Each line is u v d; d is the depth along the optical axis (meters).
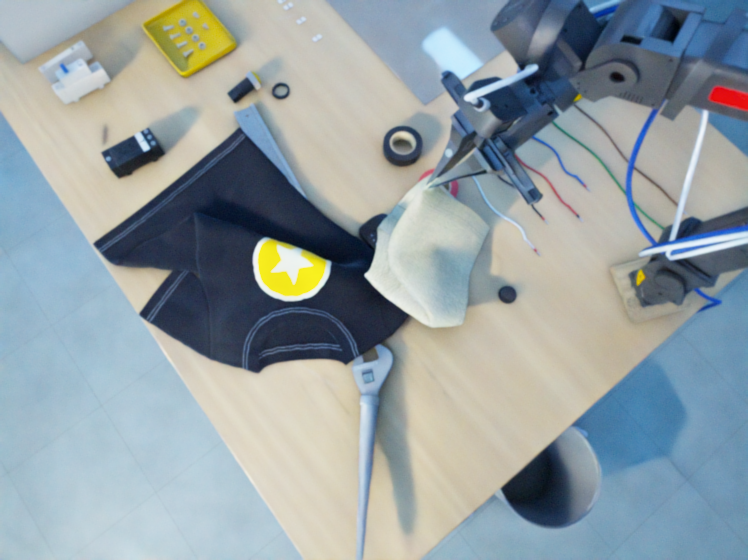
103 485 1.501
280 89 0.884
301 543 0.686
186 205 0.816
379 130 0.864
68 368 1.595
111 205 0.820
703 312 1.667
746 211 0.572
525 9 0.470
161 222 0.807
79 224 0.810
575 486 1.357
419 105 0.878
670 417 1.573
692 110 0.881
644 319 0.764
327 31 0.919
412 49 0.911
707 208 0.830
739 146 1.841
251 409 0.734
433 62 0.903
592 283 0.792
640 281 0.751
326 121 0.867
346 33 0.919
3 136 1.820
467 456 0.719
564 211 0.826
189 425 1.551
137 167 0.829
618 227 0.819
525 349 0.762
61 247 1.706
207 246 0.777
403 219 0.679
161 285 0.779
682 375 1.609
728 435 1.560
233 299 0.762
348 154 0.850
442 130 0.865
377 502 0.701
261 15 0.928
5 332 1.624
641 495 1.509
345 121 0.868
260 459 0.715
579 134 0.866
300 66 0.898
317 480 0.708
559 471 1.464
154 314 0.766
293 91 0.883
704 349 1.633
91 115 0.866
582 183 0.837
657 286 0.691
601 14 0.519
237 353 0.734
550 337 0.768
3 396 1.569
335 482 0.707
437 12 0.934
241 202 0.819
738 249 0.571
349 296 0.762
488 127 0.480
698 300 0.786
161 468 1.516
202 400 0.736
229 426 0.727
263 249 0.774
